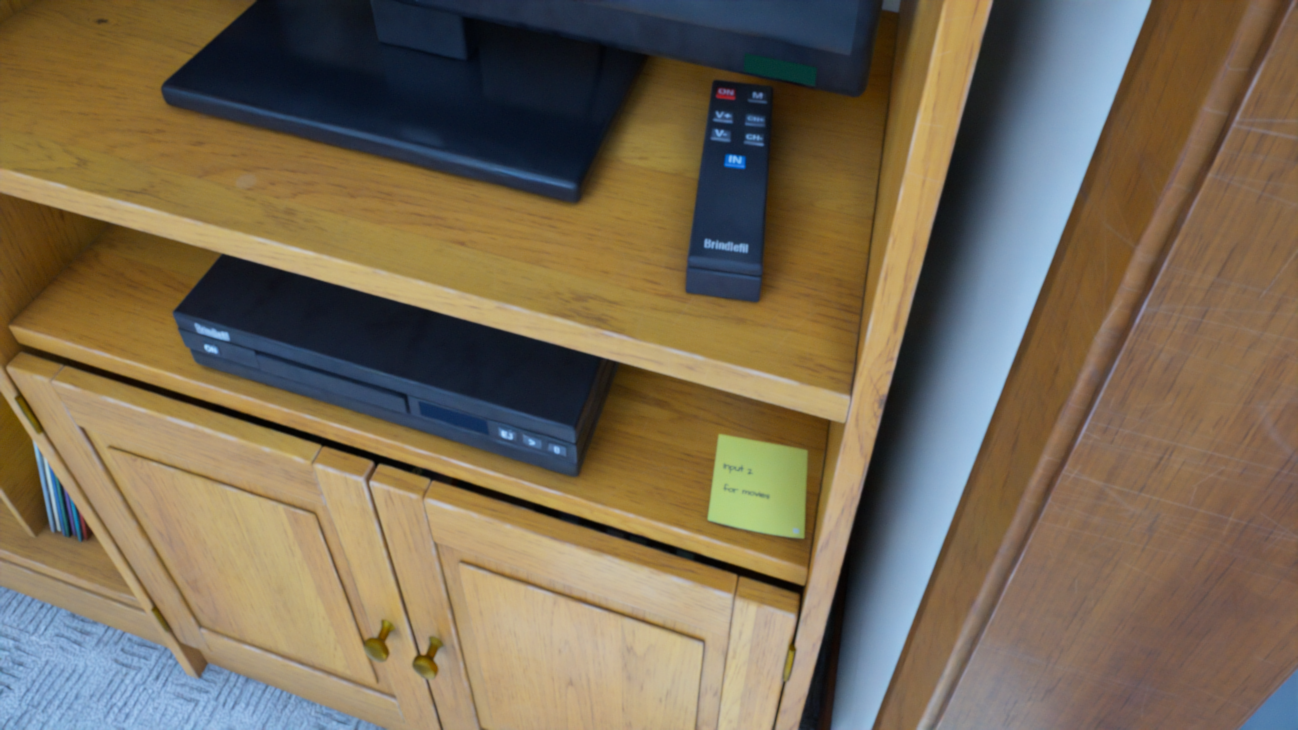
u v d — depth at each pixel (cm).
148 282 77.7
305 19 67.5
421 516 68.8
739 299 51.6
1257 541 31.9
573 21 57.6
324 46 65.1
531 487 65.6
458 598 76.5
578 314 50.5
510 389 63.8
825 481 60.8
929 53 35.7
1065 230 32.7
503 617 75.3
